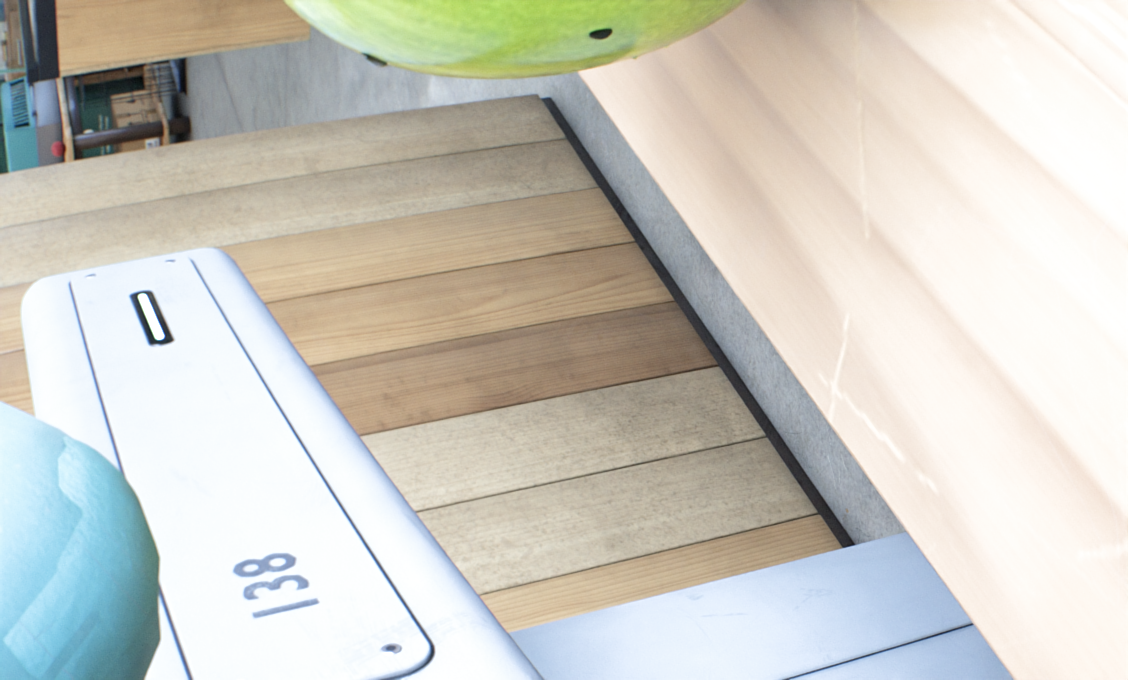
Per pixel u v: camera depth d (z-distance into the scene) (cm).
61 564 8.2
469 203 224.3
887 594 42.5
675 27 17.9
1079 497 17.6
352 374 192.3
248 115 511.8
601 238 224.5
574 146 241.6
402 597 28.0
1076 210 16.6
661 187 25.6
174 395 36.7
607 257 221.7
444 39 16.7
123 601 8.6
